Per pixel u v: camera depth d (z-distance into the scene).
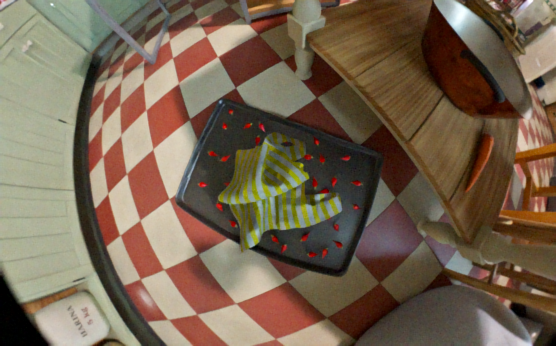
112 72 0.542
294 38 0.321
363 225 0.319
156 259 0.269
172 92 0.469
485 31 0.202
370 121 0.431
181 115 0.437
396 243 0.311
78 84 0.371
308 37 0.283
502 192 0.161
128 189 0.341
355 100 0.454
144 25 0.685
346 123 0.429
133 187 0.346
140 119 0.432
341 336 0.199
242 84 0.472
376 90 0.237
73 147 0.285
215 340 0.170
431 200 0.346
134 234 0.287
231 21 0.597
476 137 0.208
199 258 0.292
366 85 0.240
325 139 0.412
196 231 0.320
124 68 0.541
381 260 0.296
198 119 0.432
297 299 0.261
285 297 0.263
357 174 0.380
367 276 0.281
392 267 0.285
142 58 0.552
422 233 0.304
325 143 0.408
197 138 0.417
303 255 0.310
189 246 0.302
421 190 0.359
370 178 0.376
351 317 0.229
